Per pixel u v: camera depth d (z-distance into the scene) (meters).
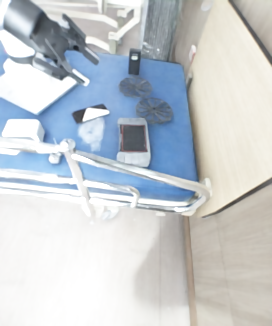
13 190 0.573
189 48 1.679
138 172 0.385
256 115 0.459
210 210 0.644
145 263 1.106
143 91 0.852
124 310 0.971
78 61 0.981
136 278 1.058
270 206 0.524
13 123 0.602
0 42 1.023
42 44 0.327
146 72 0.970
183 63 1.856
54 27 0.333
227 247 0.713
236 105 0.557
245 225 0.623
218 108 0.677
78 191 0.691
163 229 1.229
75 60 0.984
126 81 0.876
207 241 0.887
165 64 1.044
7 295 0.963
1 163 0.596
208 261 0.853
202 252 0.927
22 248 1.093
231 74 0.610
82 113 0.742
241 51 0.564
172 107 0.823
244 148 0.492
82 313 0.949
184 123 0.770
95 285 1.022
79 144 0.664
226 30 0.687
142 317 0.961
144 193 0.624
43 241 1.125
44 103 0.743
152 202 0.776
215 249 0.803
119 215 1.258
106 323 0.935
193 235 1.073
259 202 0.570
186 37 1.854
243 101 0.522
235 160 0.528
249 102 0.494
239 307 0.603
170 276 1.078
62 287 1.004
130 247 1.149
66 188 0.649
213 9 0.850
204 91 0.842
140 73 0.958
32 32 0.309
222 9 0.746
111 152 0.656
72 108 0.765
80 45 0.367
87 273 1.051
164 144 0.697
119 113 0.778
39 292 0.983
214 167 0.654
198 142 0.844
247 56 0.529
